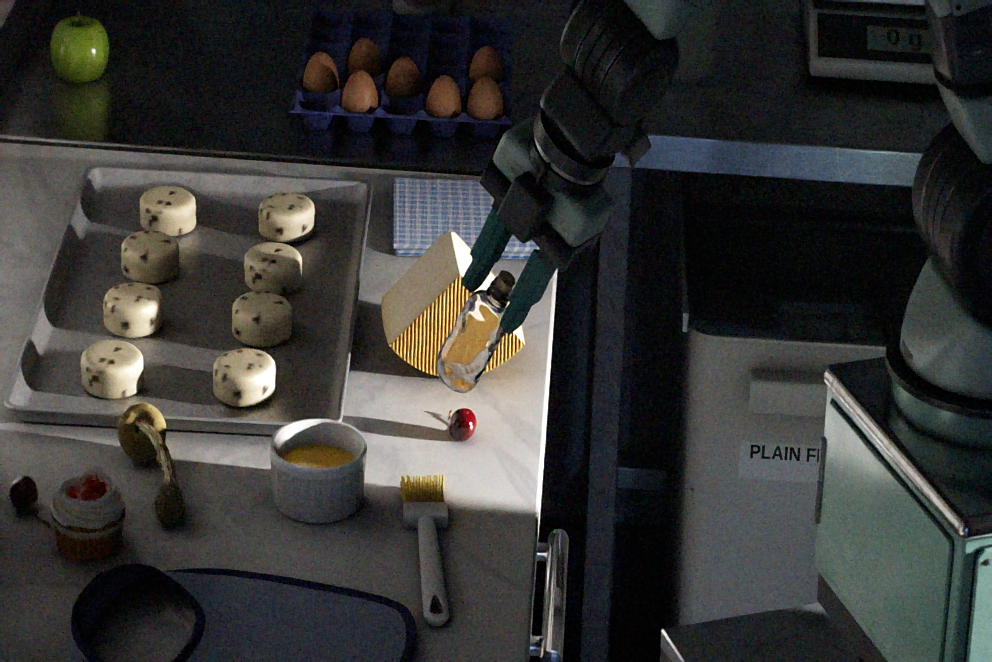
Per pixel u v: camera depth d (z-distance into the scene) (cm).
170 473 254.7
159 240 293.9
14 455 260.9
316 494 251.7
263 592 242.0
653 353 419.2
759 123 337.8
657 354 419.5
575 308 417.7
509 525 254.4
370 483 259.7
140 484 257.5
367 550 249.5
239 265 297.2
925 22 351.0
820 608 257.6
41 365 275.8
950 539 221.3
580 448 425.3
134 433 259.5
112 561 245.9
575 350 419.9
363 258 295.5
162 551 247.7
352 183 312.2
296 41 353.2
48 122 327.6
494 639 238.2
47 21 354.9
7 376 274.0
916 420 231.0
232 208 309.3
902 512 228.4
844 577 239.9
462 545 251.0
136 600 240.7
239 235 303.5
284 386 274.6
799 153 333.5
